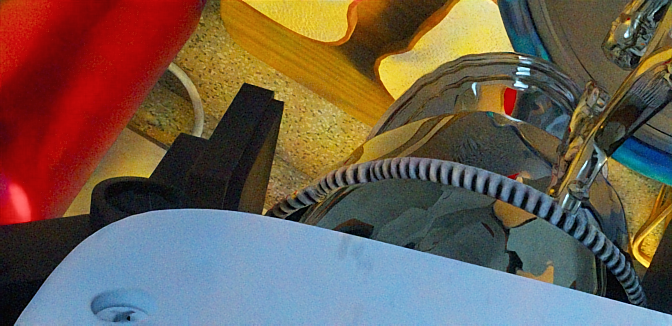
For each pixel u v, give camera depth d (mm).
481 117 171
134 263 88
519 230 231
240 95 151
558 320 107
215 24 587
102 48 470
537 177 152
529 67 231
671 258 180
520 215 228
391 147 169
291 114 640
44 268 110
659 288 183
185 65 616
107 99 470
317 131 649
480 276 109
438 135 165
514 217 229
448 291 103
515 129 168
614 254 152
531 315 106
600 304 114
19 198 415
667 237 186
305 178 680
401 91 573
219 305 87
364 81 587
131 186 124
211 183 127
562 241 225
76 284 84
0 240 111
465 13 524
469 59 231
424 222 232
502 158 155
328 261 99
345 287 96
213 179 127
